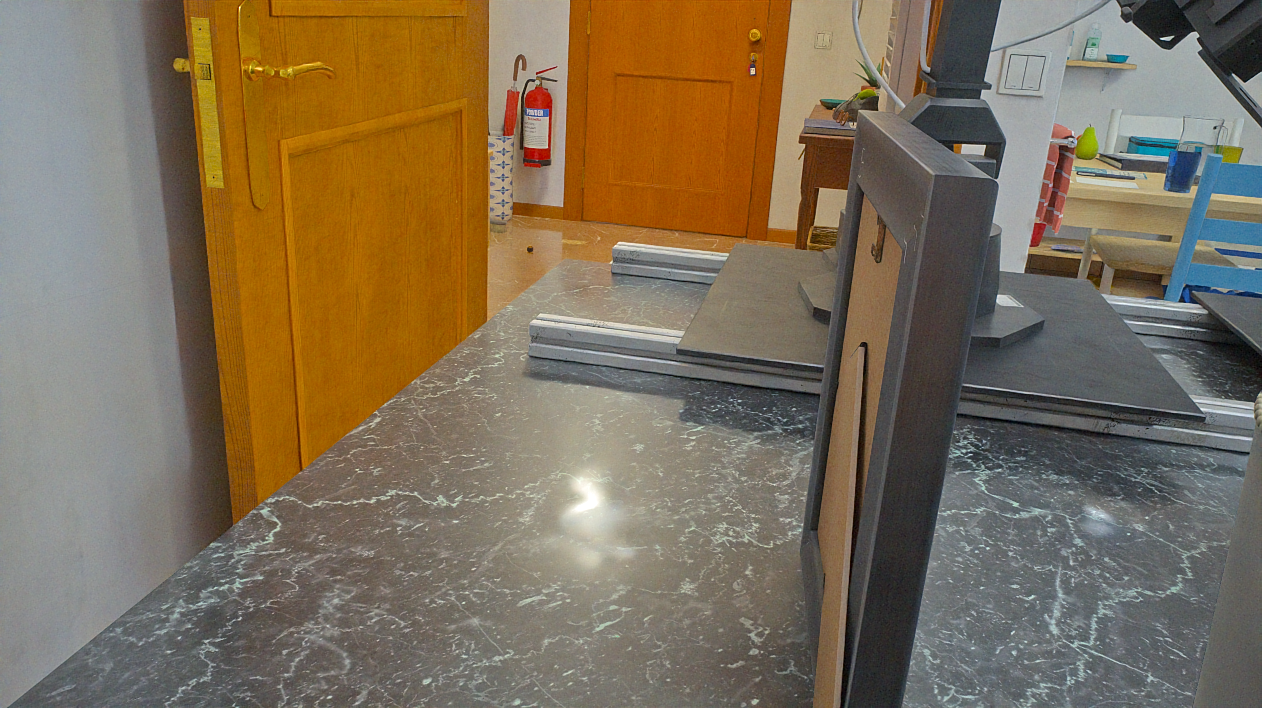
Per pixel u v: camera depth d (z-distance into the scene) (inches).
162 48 47.97
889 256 14.15
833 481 17.97
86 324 45.35
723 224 199.80
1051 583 20.66
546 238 189.77
